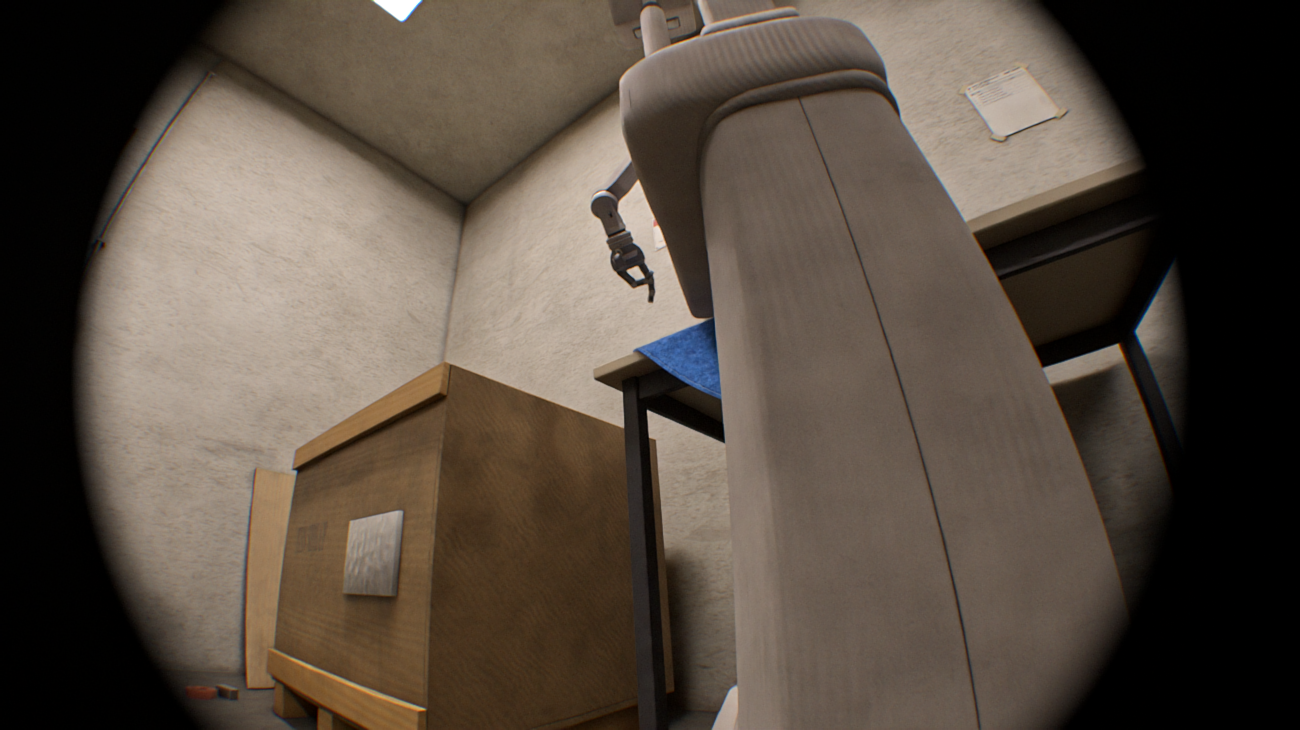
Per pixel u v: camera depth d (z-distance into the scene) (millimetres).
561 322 2185
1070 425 915
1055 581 216
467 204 3329
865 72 404
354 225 2536
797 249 357
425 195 3043
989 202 1171
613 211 989
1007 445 258
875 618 241
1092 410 891
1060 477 237
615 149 2379
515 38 2247
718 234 420
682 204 551
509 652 817
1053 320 815
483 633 789
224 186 1945
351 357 2326
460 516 832
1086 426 891
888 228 342
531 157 2951
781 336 330
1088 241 522
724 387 421
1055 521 229
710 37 460
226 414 1756
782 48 421
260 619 1430
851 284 334
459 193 3225
